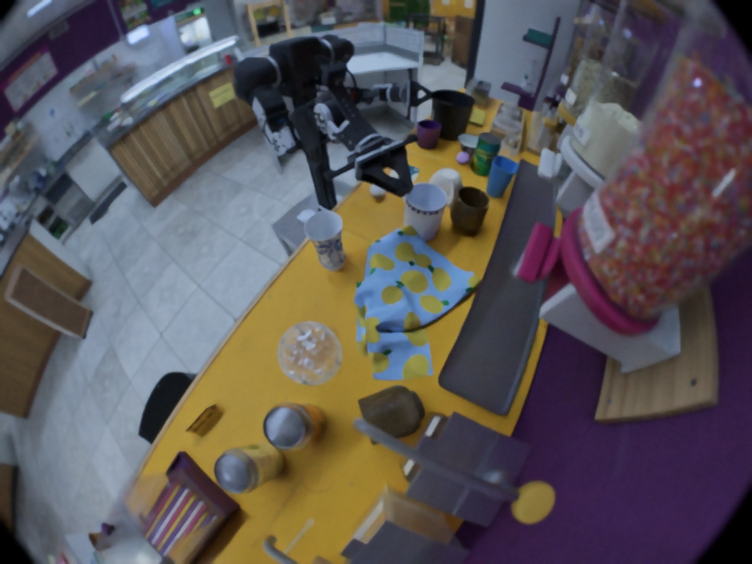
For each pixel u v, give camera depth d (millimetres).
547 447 241
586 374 252
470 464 199
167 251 1736
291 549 239
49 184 1506
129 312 1457
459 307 451
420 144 703
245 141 2517
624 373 164
